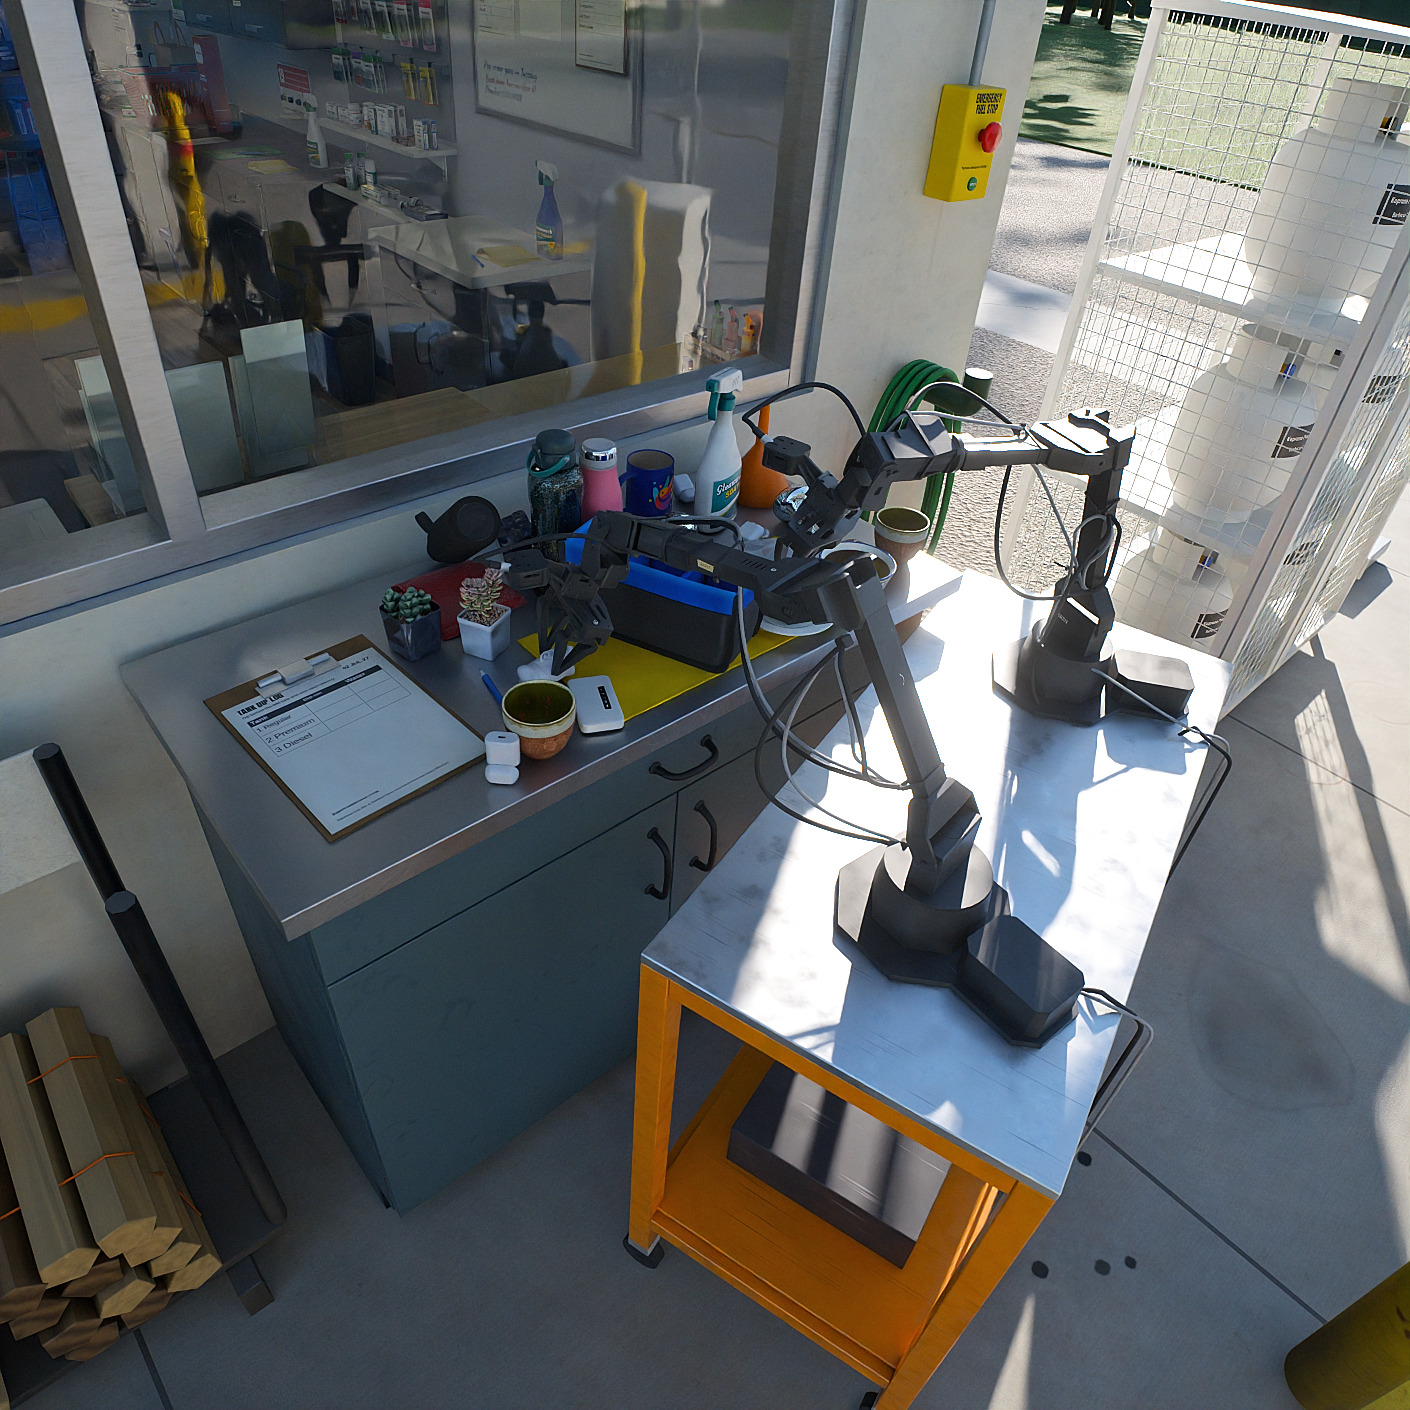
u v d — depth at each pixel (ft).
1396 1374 4.327
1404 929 7.446
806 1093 4.972
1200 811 8.369
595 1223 5.384
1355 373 6.615
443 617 4.594
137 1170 4.165
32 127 18.492
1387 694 9.961
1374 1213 5.656
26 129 18.443
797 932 3.618
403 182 12.130
